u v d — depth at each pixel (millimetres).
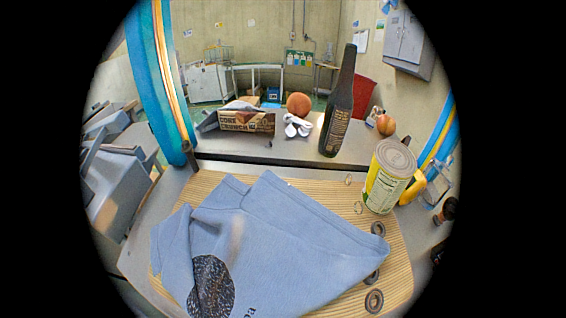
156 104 167
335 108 219
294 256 144
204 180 236
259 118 329
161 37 126
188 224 151
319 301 95
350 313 82
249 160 305
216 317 81
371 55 1364
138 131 377
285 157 293
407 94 838
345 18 1824
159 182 228
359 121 465
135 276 87
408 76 762
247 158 302
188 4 1906
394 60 769
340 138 250
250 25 2503
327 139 263
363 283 105
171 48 162
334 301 99
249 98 1871
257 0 2047
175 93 208
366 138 368
